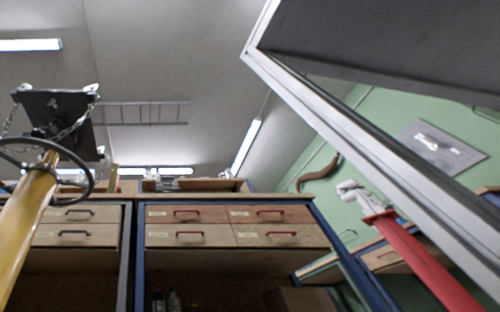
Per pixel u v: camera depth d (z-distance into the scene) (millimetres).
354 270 968
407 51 547
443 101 1774
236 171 3775
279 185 4006
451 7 475
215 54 2273
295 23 503
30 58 2330
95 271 1387
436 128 1808
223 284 1423
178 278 1457
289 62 536
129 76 2471
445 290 1233
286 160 3537
